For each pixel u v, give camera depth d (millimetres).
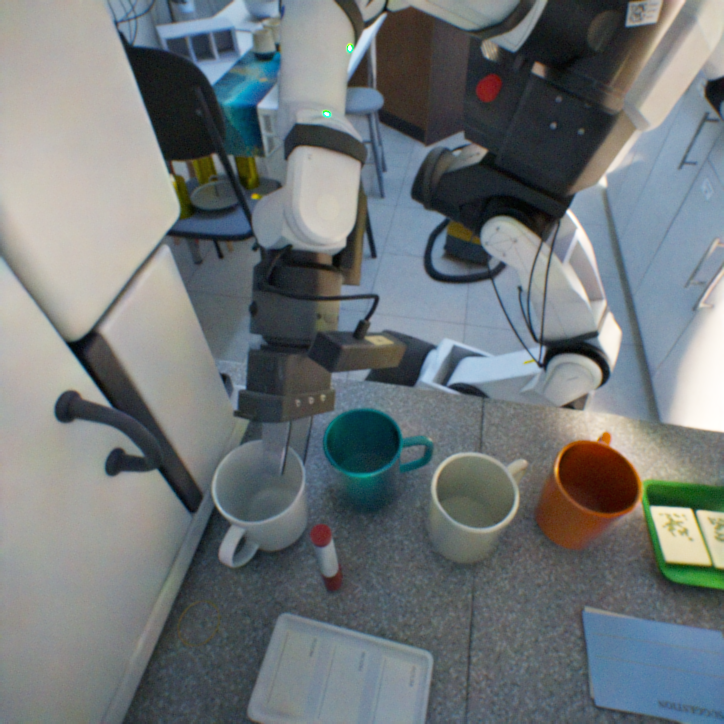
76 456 313
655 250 1701
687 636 460
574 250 992
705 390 1271
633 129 681
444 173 898
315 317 458
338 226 445
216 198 1680
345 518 543
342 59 458
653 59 584
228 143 1669
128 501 376
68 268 286
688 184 1523
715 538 514
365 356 436
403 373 1377
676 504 545
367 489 496
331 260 486
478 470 504
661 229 1675
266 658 445
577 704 430
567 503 459
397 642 463
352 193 448
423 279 2121
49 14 253
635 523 534
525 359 1223
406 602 486
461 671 447
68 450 305
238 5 2322
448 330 1918
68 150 274
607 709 428
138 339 361
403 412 635
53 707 327
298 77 446
